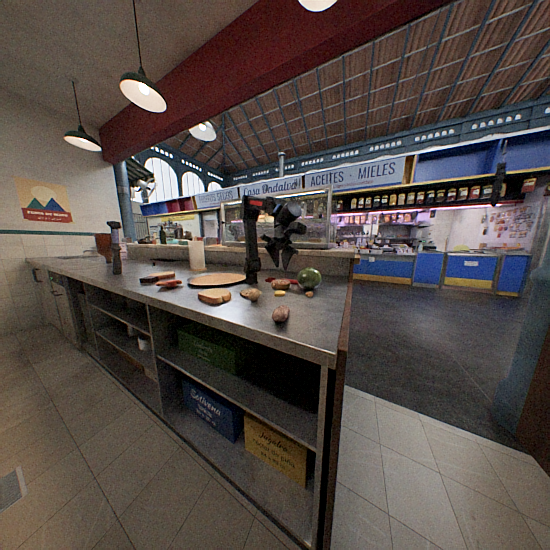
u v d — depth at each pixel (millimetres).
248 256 786
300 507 573
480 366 1401
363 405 1062
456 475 747
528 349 864
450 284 3621
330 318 463
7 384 1199
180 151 11796
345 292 699
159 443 857
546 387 779
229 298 603
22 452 818
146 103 1224
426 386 1204
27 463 778
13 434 893
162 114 1655
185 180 12402
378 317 2290
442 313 2430
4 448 833
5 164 1732
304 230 485
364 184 3840
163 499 672
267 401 577
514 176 2925
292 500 589
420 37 6259
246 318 460
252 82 1186
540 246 2946
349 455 814
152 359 944
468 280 3479
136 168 3044
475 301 2928
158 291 697
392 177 3573
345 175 3951
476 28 5866
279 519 550
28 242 1887
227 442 757
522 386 885
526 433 846
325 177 4159
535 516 636
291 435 481
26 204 1858
